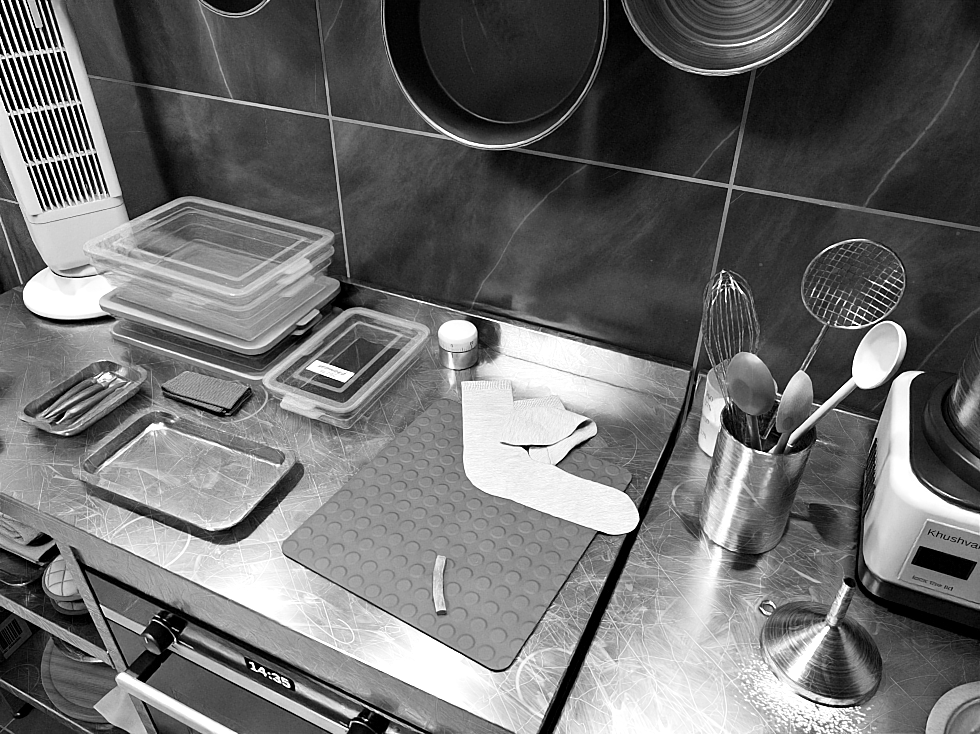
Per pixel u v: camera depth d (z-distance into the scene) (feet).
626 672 2.544
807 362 2.793
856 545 2.999
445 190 3.749
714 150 3.079
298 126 3.938
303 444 3.464
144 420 3.522
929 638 2.658
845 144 2.856
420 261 4.057
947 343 3.079
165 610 3.107
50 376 3.874
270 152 4.114
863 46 2.666
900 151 2.788
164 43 4.037
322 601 2.768
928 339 3.103
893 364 2.369
